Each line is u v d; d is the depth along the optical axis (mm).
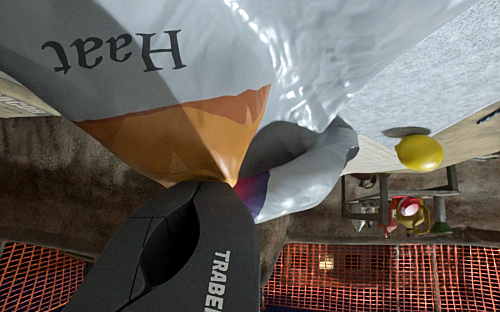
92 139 1373
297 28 136
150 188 1343
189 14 115
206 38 124
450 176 1127
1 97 723
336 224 2958
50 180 1516
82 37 95
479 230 2623
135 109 110
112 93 104
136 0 101
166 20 111
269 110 189
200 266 78
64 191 1470
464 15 118
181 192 125
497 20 120
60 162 1480
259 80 151
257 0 118
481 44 137
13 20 84
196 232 130
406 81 189
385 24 107
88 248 1353
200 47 124
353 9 104
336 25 121
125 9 100
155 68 113
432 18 100
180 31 116
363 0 97
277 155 239
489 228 2590
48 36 89
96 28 96
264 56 152
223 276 74
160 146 119
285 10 123
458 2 92
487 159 2525
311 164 203
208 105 127
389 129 307
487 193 2604
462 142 346
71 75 96
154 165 126
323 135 285
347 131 293
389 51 132
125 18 101
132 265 76
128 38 105
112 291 67
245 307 65
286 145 231
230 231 94
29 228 1489
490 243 2534
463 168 2636
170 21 112
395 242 2759
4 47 86
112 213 1368
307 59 162
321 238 2953
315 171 201
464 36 132
